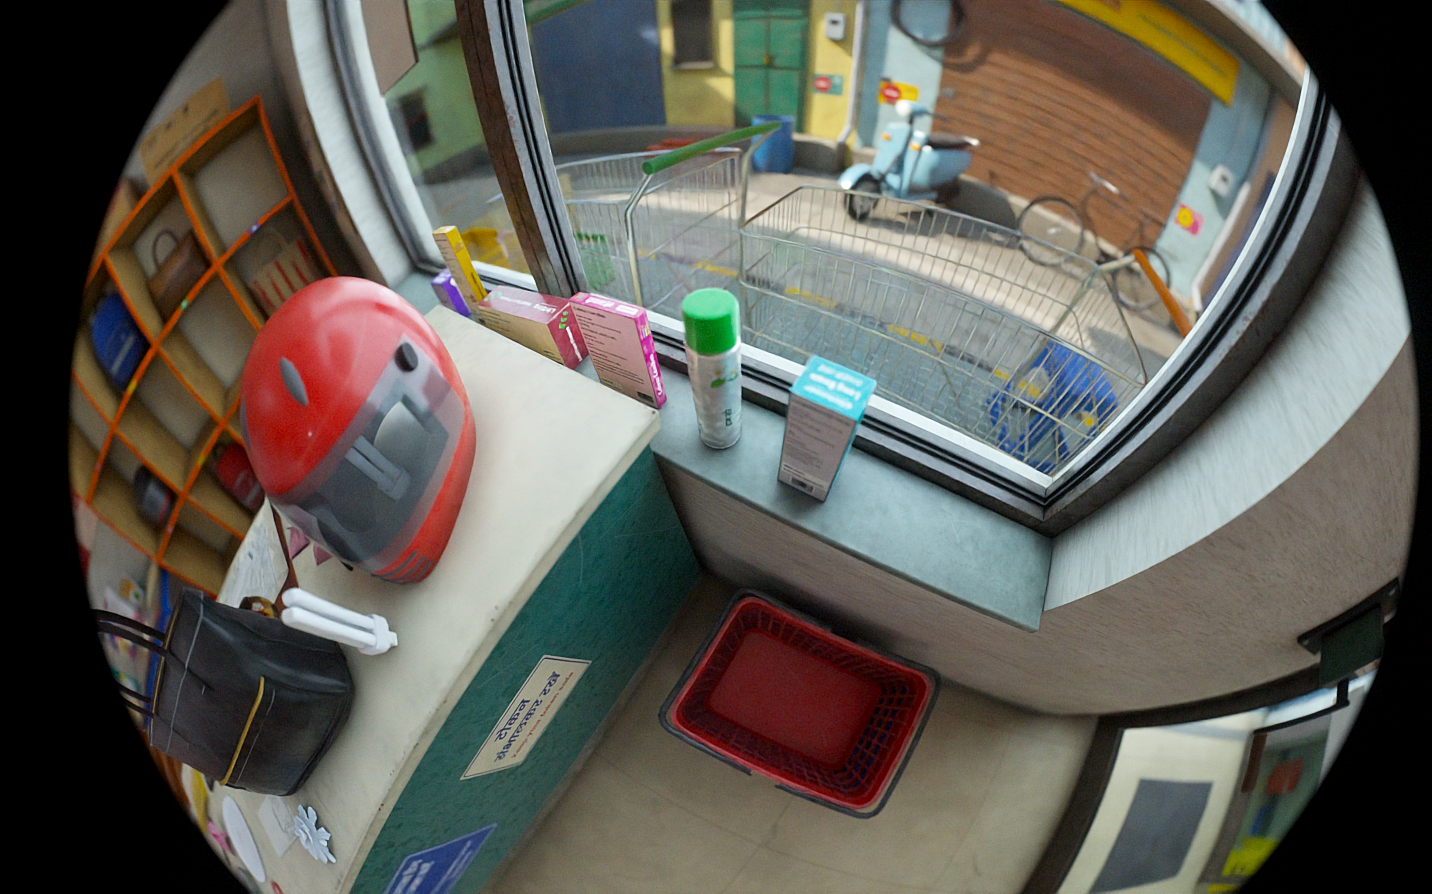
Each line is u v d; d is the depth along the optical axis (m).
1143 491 0.254
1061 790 0.589
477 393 0.412
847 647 0.664
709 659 0.655
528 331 0.528
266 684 0.089
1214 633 0.177
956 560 0.401
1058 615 0.341
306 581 0.243
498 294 0.549
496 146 0.370
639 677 0.855
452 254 0.509
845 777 0.600
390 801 0.137
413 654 0.229
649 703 0.902
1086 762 0.611
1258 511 0.098
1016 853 0.484
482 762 0.320
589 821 0.658
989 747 0.756
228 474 0.570
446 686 0.219
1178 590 0.194
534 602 0.354
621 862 0.582
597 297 0.427
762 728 0.727
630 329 0.419
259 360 0.124
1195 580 0.173
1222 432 0.152
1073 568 0.334
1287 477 0.069
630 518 0.492
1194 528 0.164
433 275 0.857
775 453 0.492
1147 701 0.378
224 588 0.182
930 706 0.560
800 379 0.339
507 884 0.443
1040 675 0.520
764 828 0.677
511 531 0.310
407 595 0.262
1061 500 0.374
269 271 0.574
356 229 0.662
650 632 0.790
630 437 0.372
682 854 0.618
